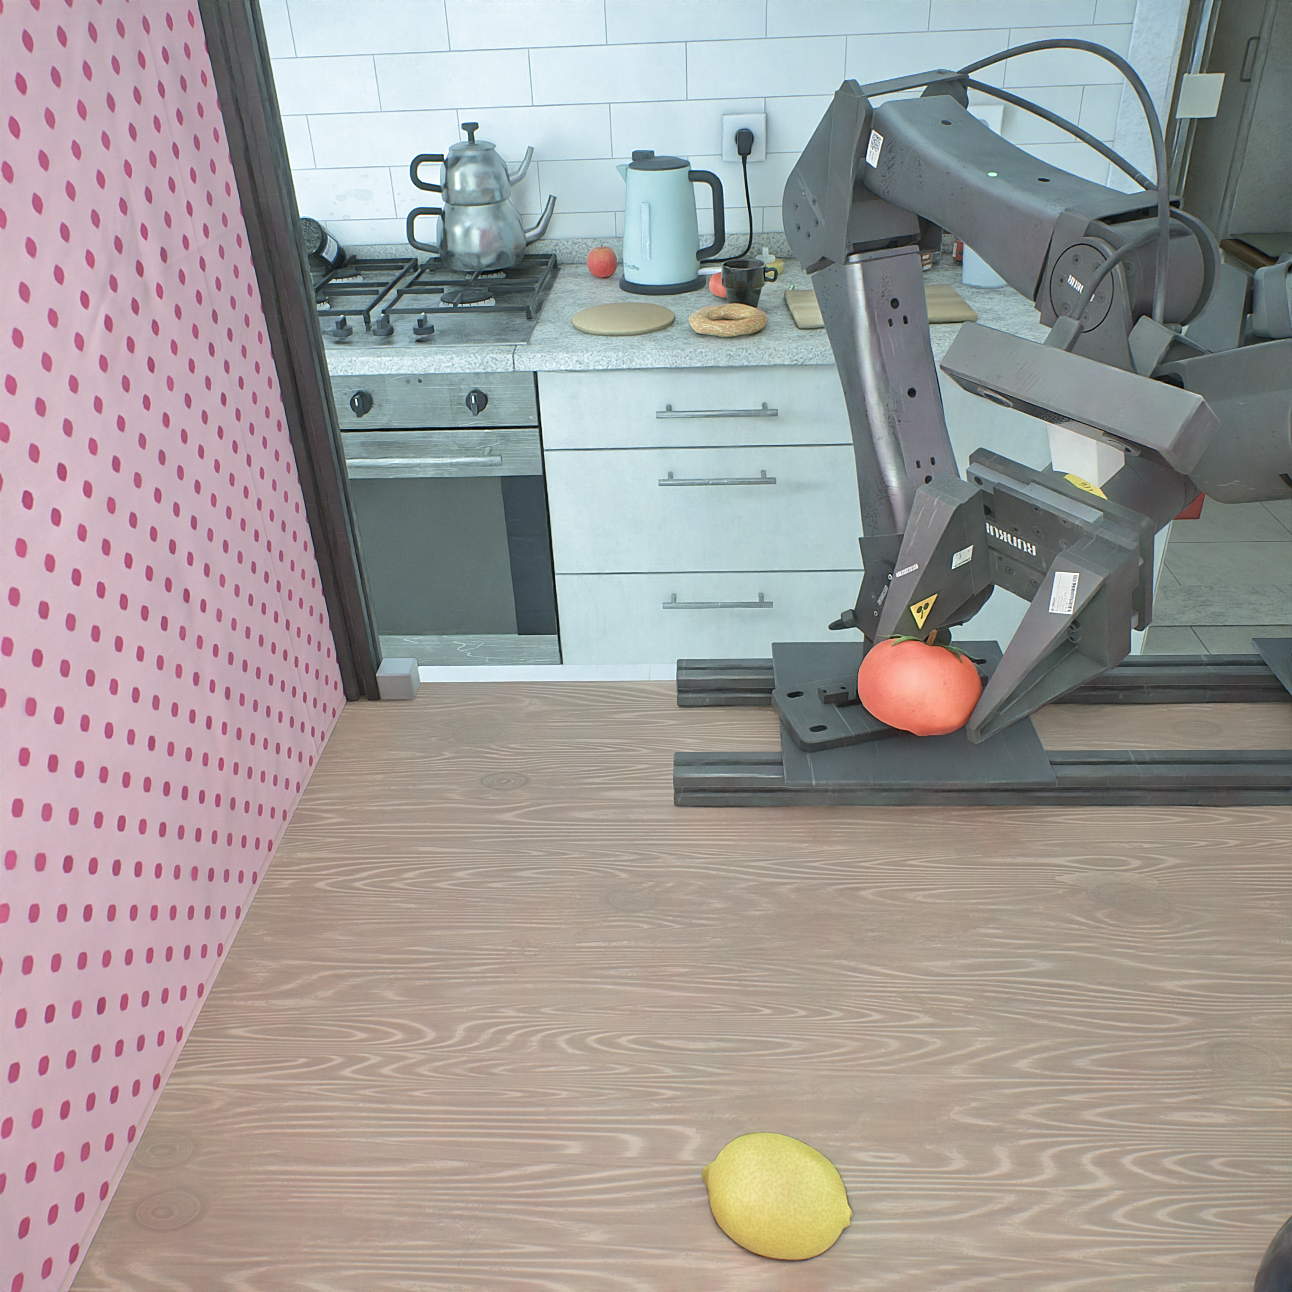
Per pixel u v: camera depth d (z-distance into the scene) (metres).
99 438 0.582
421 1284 0.542
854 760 0.817
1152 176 2.211
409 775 0.882
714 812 0.830
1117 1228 0.552
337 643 0.943
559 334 1.909
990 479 0.562
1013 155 0.641
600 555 2.045
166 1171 0.599
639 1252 0.551
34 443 0.525
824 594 2.065
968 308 1.889
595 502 1.990
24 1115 0.513
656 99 2.176
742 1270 0.542
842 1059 0.642
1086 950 0.703
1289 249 3.841
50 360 0.539
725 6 2.088
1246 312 0.878
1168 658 0.926
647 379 1.869
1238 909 0.728
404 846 0.811
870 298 0.745
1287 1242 0.466
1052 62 2.111
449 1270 0.547
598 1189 0.580
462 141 2.130
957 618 0.791
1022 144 2.186
